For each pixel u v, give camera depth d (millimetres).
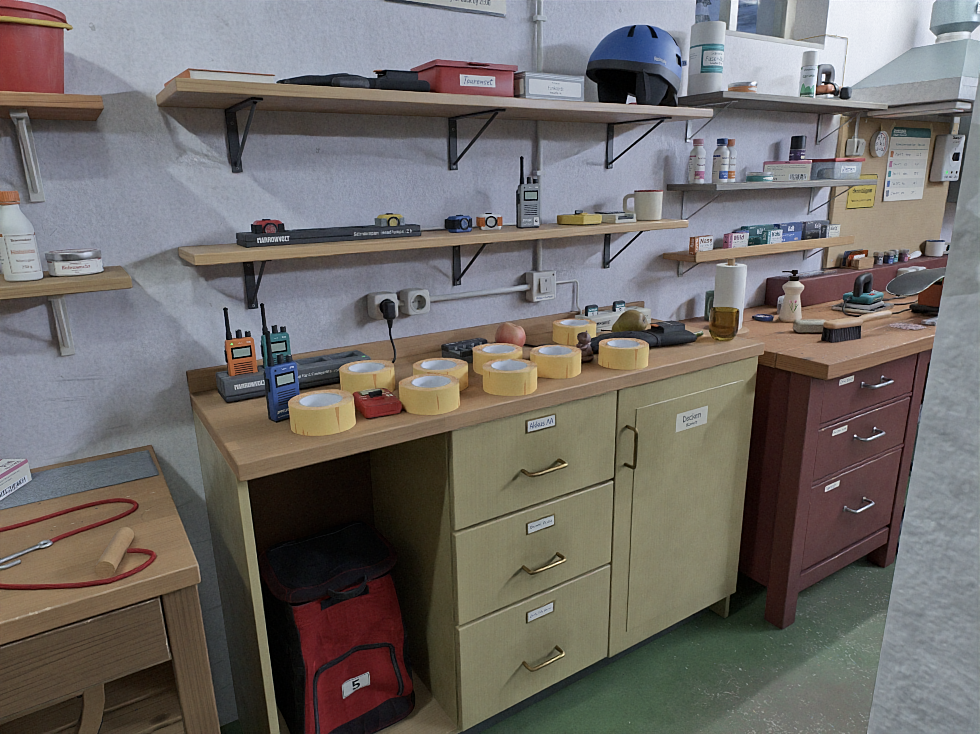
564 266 1975
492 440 1386
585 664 1716
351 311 1640
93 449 1395
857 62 2533
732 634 1999
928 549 110
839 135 2559
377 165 1594
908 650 116
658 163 2090
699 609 1948
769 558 2033
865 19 2502
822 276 2514
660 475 1709
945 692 111
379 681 1530
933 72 2326
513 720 1697
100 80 1262
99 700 1056
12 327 1272
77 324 1329
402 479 1577
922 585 112
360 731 1499
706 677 1830
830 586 2222
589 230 1739
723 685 1800
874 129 2657
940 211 3096
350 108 1418
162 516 1125
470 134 1711
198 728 1056
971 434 102
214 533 1502
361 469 1740
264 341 1428
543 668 1631
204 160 1389
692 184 2039
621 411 1580
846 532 2108
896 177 2818
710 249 2148
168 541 1046
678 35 2018
